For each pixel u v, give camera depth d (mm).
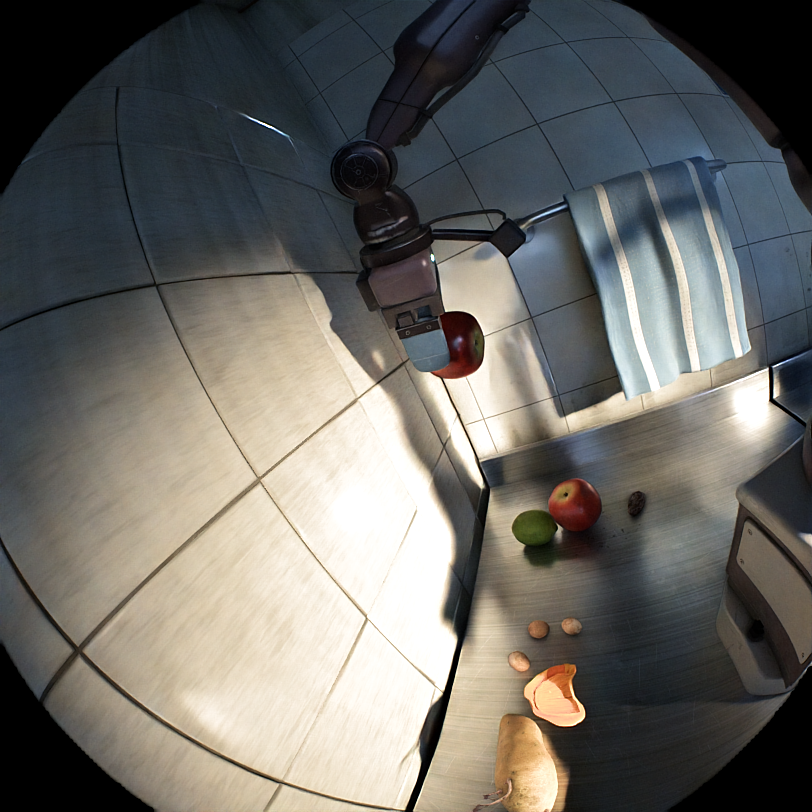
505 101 328
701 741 83
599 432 504
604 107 280
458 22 94
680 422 442
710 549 251
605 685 200
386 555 281
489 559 446
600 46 207
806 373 290
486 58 118
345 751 149
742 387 370
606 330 372
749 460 303
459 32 100
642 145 290
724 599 168
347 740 156
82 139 75
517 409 553
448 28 98
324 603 200
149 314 144
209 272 191
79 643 62
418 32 102
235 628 137
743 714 70
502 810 122
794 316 279
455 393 579
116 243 123
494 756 182
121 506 109
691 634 188
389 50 316
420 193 441
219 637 127
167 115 149
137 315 137
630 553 323
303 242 311
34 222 64
